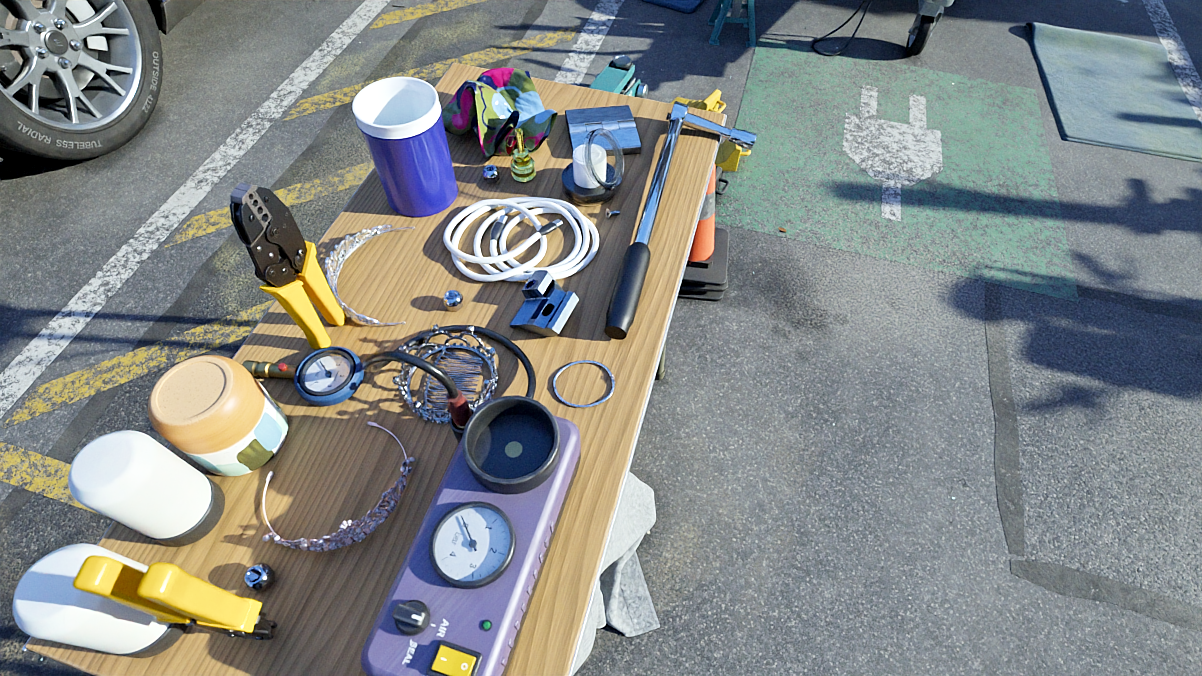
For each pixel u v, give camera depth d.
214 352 1.564
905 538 1.347
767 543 1.333
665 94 2.231
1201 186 2.043
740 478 1.415
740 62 2.361
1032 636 1.240
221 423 0.531
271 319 0.702
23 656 1.165
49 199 1.854
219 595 0.398
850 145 2.096
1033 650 1.225
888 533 1.352
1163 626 1.255
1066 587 1.295
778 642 1.223
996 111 2.236
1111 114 2.250
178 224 1.809
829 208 1.921
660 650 1.209
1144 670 1.208
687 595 1.269
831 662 1.205
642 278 0.718
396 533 0.571
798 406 1.525
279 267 0.570
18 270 1.696
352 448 0.617
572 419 0.642
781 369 1.584
